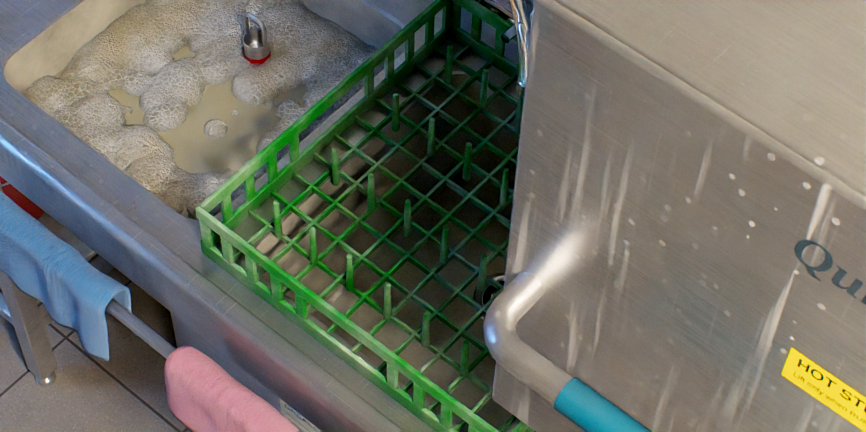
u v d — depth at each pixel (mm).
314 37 2527
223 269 2202
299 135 2434
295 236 2299
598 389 1506
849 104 1150
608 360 1460
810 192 1129
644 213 1279
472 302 2167
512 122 2412
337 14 2544
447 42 2434
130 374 3111
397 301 2487
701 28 1186
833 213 1127
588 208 1327
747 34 1184
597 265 1372
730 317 1290
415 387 2029
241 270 2168
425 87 2374
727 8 1197
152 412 3067
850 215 1116
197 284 2161
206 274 2197
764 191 1162
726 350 1324
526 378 1405
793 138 1132
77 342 3147
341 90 2259
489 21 2345
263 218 2250
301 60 2511
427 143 2471
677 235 1268
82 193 2238
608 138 1248
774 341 1271
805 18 1194
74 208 2247
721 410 1387
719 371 1350
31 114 2339
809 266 1181
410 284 2505
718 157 1173
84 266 2234
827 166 1119
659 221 1272
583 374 1507
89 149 2308
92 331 2273
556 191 1343
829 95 1154
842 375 1239
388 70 2340
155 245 2194
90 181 2277
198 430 2243
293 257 2326
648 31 1183
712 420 1407
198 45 2528
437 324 2466
